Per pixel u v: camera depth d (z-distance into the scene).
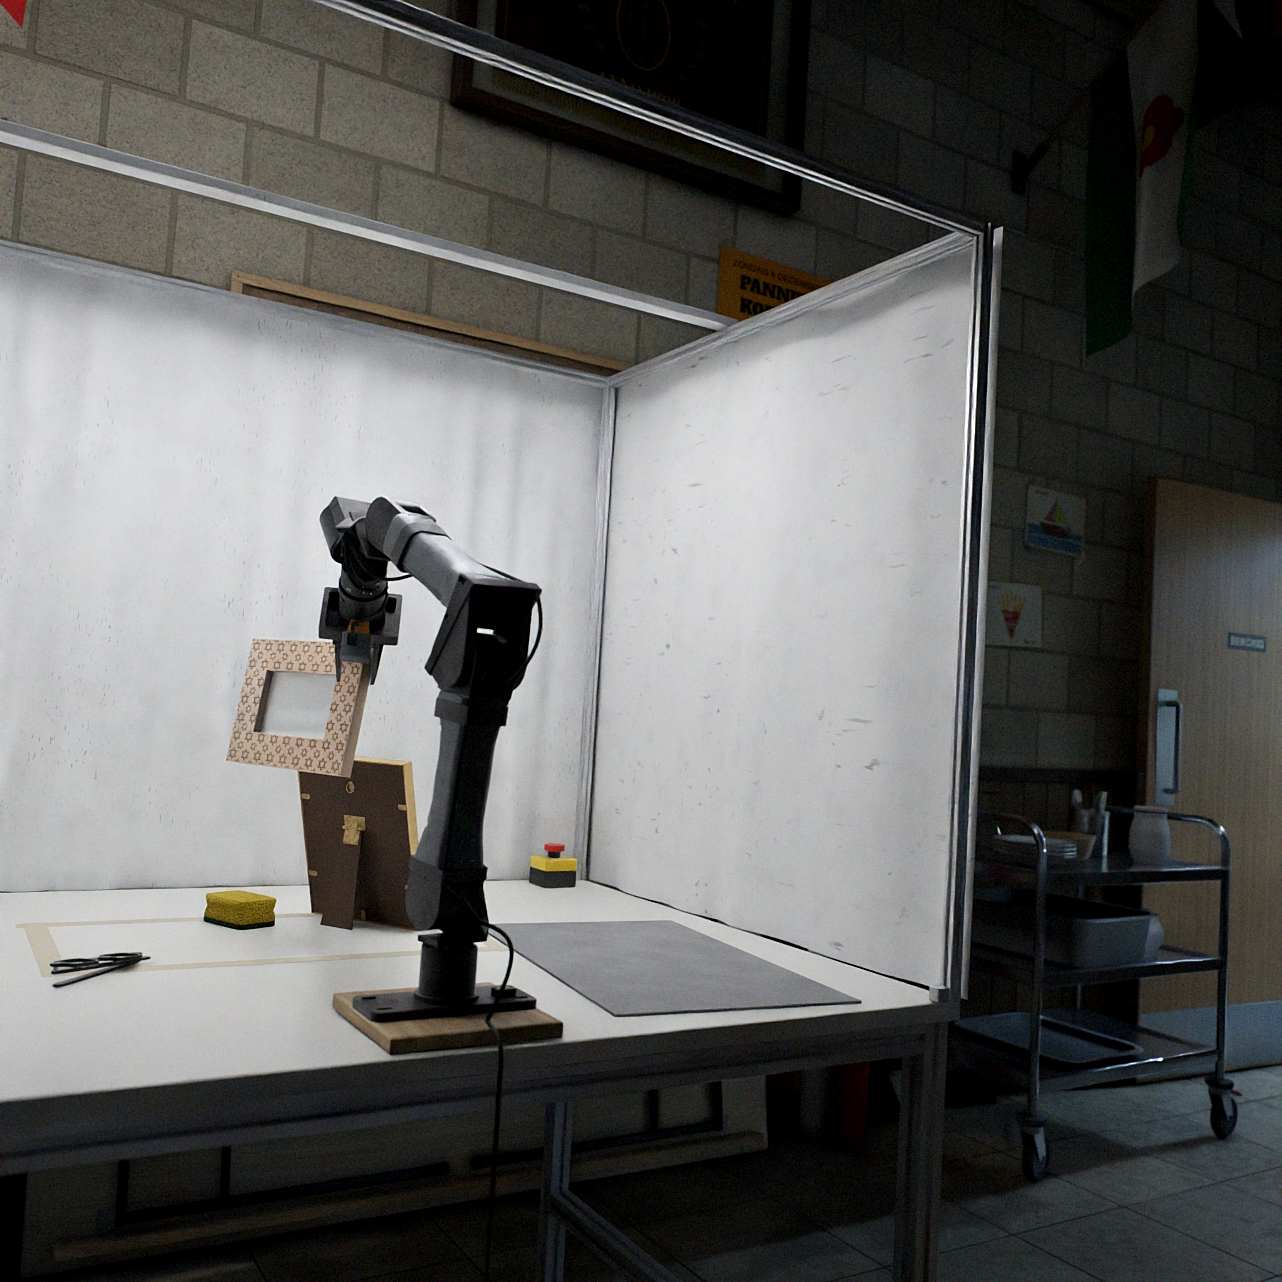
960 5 3.933
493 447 2.375
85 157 1.581
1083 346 4.216
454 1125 2.803
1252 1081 4.199
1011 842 3.365
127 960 1.449
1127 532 4.320
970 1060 3.331
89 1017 1.232
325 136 2.817
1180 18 3.569
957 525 1.645
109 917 1.753
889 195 1.515
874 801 1.729
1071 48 4.219
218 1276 2.371
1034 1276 2.587
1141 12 4.313
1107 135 3.736
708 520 2.163
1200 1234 2.862
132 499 2.023
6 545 1.916
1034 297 4.092
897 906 1.677
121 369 2.020
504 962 1.611
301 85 2.790
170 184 1.650
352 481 2.217
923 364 1.719
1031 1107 3.118
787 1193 2.959
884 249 3.736
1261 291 4.790
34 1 2.502
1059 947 3.330
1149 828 3.623
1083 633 4.182
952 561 1.647
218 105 2.691
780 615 1.957
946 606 1.650
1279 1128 3.697
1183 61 3.571
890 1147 3.324
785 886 1.902
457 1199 2.777
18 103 2.480
